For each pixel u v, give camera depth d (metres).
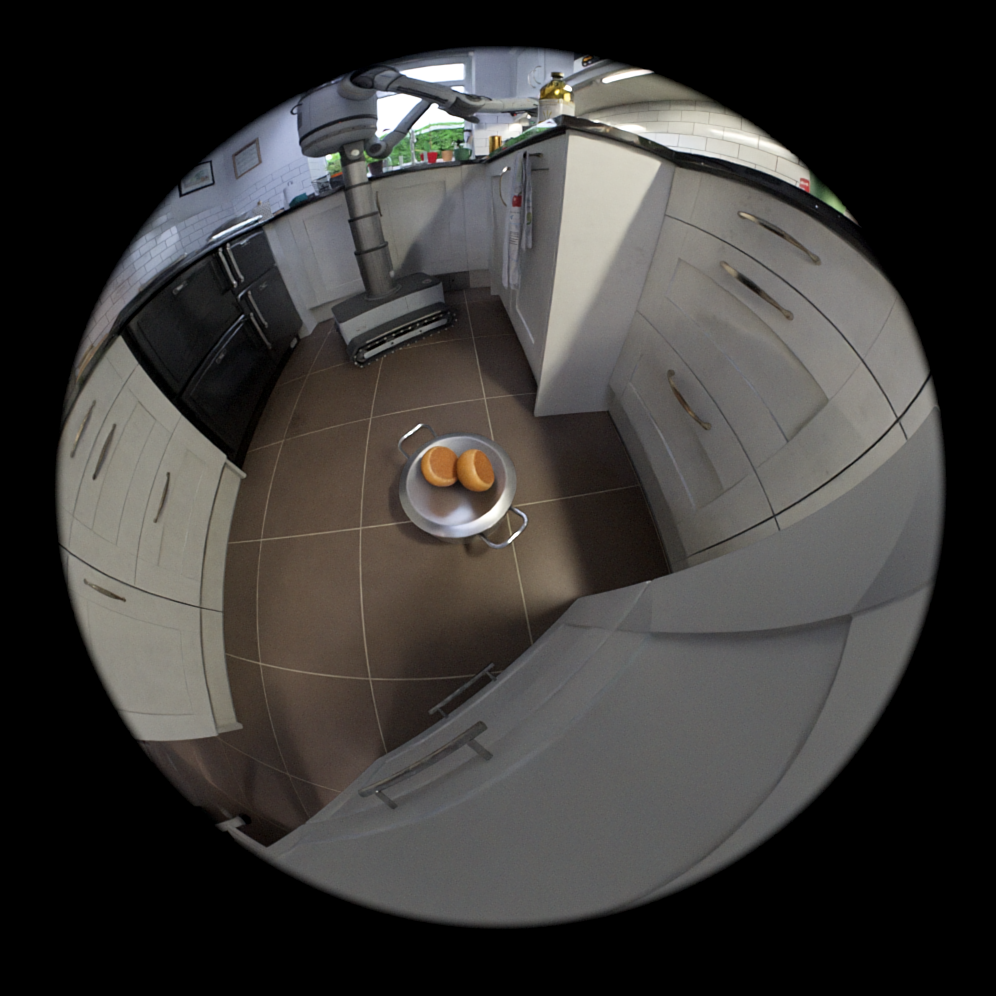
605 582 0.678
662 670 0.149
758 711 0.050
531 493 0.800
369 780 0.283
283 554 0.696
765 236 0.131
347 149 0.281
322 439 0.903
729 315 0.300
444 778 0.185
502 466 0.681
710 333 0.363
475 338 1.169
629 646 0.217
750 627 0.096
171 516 0.403
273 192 0.540
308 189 0.688
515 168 0.333
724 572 0.167
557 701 0.227
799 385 0.209
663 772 0.062
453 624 0.631
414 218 0.938
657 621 0.211
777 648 0.069
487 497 0.655
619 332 0.633
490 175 0.679
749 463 0.345
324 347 1.219
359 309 0.949
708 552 0.473
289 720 0.441
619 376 0.739
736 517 0.389
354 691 0.527
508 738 0.213
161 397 0.335
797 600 0.072
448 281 1.397
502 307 1.329
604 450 0.872
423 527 0.616
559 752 0.143
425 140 1.356
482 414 0.940
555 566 0.701
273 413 0.992
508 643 0.610
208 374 0.541
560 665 0.325
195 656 0.335
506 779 0.141
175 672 0.220
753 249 0.171
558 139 0.191
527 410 0.949
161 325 0.233
